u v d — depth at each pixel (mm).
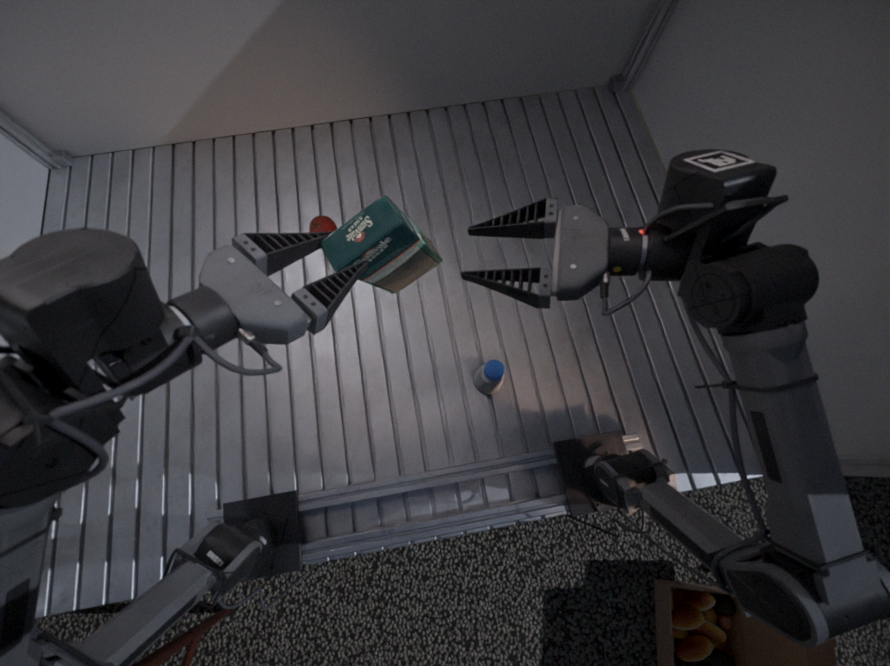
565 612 1438
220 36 790
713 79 802
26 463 206
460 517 720
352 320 864
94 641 397
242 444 790
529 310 872
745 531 1518
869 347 606
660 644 1382
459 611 1438
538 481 767
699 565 1484
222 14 754
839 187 610
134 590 715
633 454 619
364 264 409
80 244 224
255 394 816
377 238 393
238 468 773
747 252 339
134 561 726
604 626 1425
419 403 811
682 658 1322
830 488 306
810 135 639
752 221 317
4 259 205
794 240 693
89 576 718
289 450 783
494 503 755
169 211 945
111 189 964
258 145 1002
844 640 1414
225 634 1415
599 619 1431
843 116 589
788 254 302
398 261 466
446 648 1404
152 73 834
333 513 750
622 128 1021
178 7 732
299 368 832
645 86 1005
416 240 443
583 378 834
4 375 209
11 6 688
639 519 1530
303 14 778
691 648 1313
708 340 852
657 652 1393
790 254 302
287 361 838
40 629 1419
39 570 255
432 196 959
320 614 1434
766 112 705
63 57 776
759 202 297
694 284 335
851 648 1407
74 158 989
